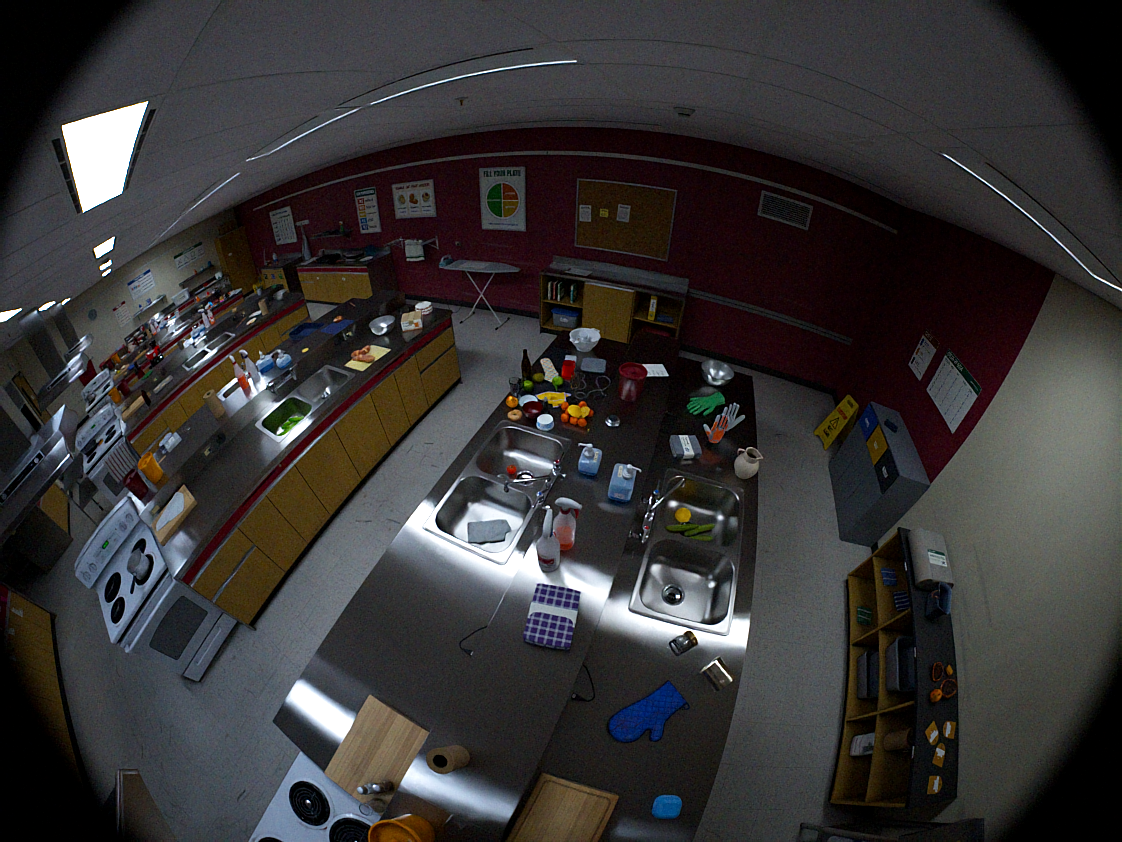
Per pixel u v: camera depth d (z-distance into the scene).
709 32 0.434
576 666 1.013
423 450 3.147
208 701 1.074
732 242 3.487
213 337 3.194
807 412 3.749
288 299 3.927
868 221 2.576
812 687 1.561
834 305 3.371
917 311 2.186
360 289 5.241
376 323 2.981
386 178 4.348
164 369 2.518
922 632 1.074
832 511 2.668
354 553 2.305
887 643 1.345
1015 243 0.696
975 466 1.274
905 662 1.201
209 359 2.854
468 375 4.045
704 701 0.995
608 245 4.076
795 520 2.626
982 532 1.064
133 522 1.065
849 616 1.881
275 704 1.294
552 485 1.636
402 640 1.145
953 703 0.674
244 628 1.628
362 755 0.727
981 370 1.303
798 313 3.651
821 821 0.780
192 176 0.887
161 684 0.944
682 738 0.891
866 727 1.148
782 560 2.351
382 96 1.004
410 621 1.212
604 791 0.735
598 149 3.326
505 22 0.469
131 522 1.050
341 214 5.051
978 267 1.251
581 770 0.817
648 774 0.794
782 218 3.050
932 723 0.655
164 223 1.826
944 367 1.760
